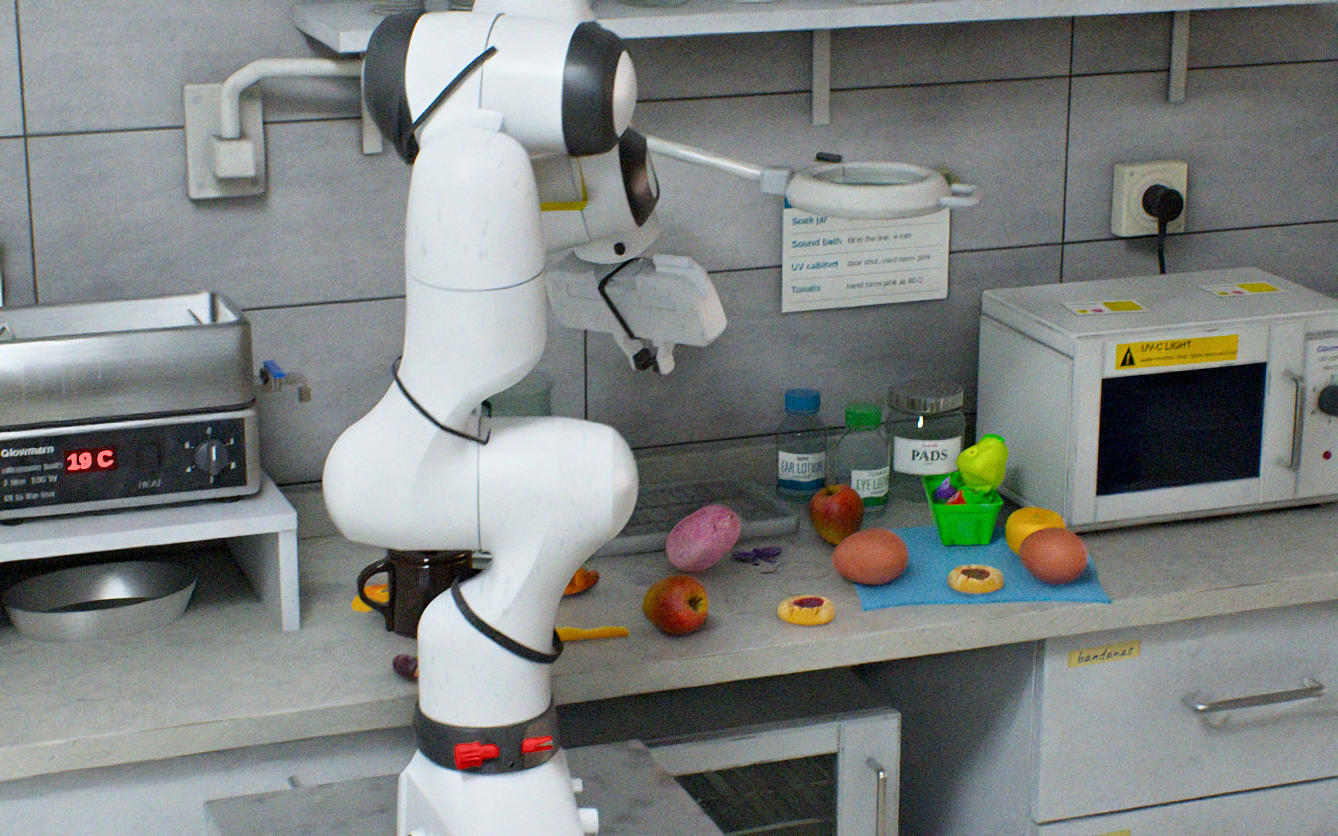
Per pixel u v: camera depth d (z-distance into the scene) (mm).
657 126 3017
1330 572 2882
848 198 2652
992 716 2939
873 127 3109
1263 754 2945
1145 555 2932
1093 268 3260
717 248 3081
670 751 2733
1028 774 2870
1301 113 3304
